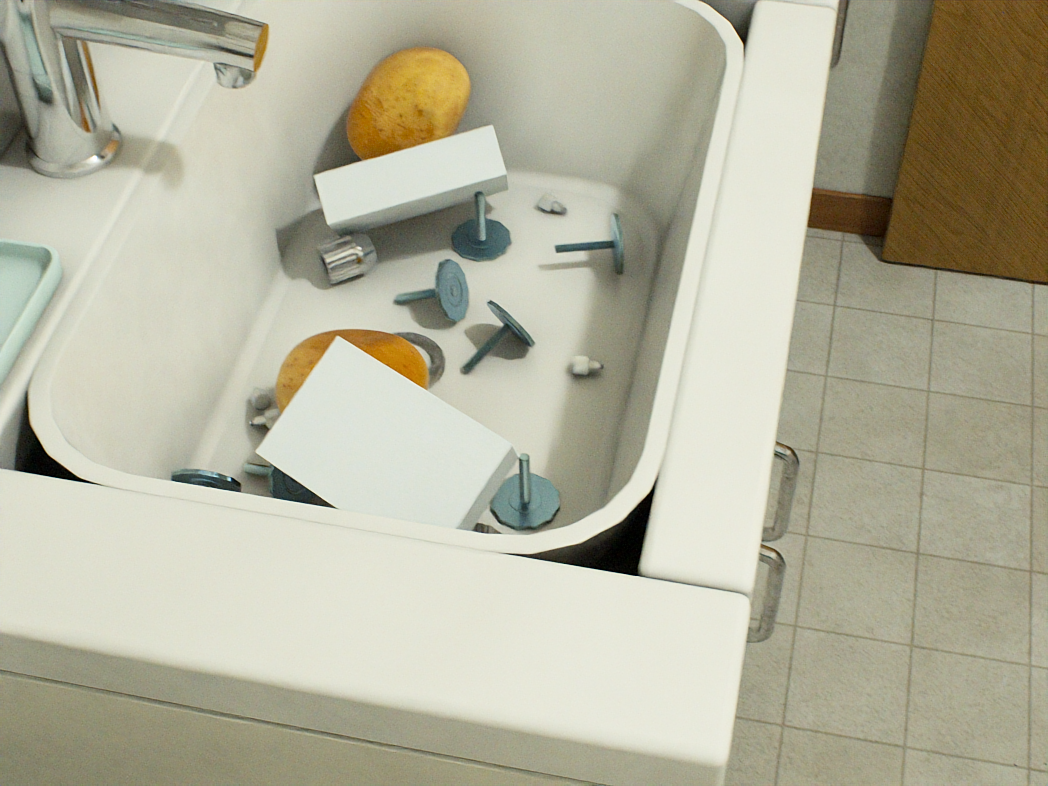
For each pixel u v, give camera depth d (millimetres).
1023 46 1668
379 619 666
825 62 917
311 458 820
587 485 885
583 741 632
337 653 655
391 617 667
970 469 1718
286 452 823
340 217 946
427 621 665
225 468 895
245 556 688
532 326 966
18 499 710
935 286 1904
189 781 734
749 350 766
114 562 687
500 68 1016
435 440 813
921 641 1574
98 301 803
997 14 1647
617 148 1029
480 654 654
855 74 1804
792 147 866
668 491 710
